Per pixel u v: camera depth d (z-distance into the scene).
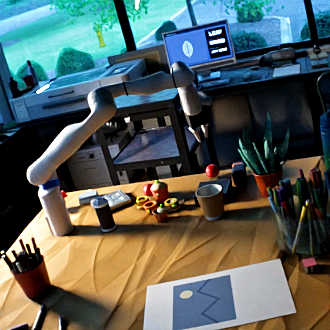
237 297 1.467
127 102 3.363
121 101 3.432
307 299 1.372
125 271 1.758
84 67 11.783
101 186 4.823
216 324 1.378
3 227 3.943
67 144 1.927
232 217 1.924
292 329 1.277
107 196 2.346
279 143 4.648
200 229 1.902
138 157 3.485
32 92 4.413
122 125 4.901
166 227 1.983
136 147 3.688
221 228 1.869
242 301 1.443
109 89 1.875
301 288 1.426
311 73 3.710
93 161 4.732
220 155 4.700
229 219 1.915
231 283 1.540
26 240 2.176
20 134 4.362
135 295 1.609
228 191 2.060
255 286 1.493
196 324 1.400
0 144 4.039
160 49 4.570
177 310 1.482
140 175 5.008
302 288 1.424
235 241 1.761
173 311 1.482
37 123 4.369
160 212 2.006
